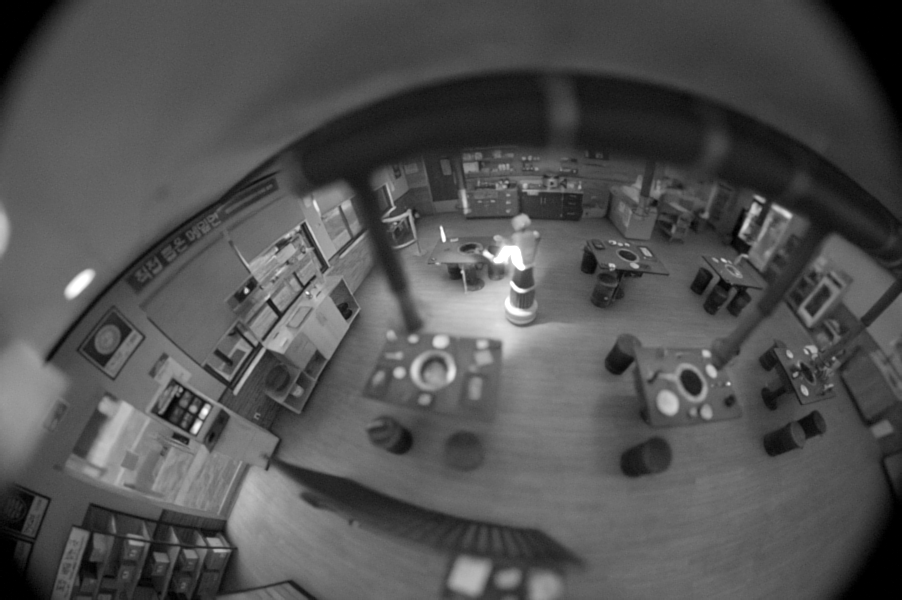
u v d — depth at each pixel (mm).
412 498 1681
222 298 1831
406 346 2165
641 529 925
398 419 2332
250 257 2149
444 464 1896
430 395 1735
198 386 1510
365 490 1563
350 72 417
